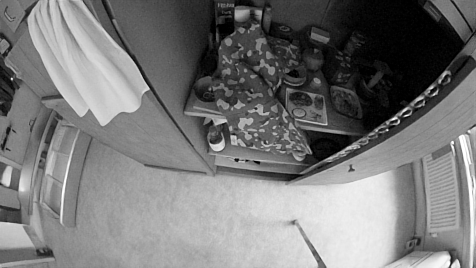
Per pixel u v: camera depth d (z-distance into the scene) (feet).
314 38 1.602
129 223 2.875
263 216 3.203
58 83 0.416
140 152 1.996
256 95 1.187
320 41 1.600
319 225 3.071
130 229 2.806
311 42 1.573
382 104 1.430
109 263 2.191
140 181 3.414
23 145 2.089
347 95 1.379
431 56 1.072
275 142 1.587
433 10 0.188
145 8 0.572
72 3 0.228
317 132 2.673
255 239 2.951
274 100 1.225
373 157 1.242
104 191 3.155
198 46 1.424
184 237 2.890
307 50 1.506
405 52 1.492
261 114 1.224
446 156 2.004
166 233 2.890
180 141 1.405
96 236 2.492
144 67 0.709
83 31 0.304
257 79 1.183
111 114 0.568
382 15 1.211
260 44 1.216
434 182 2.298
